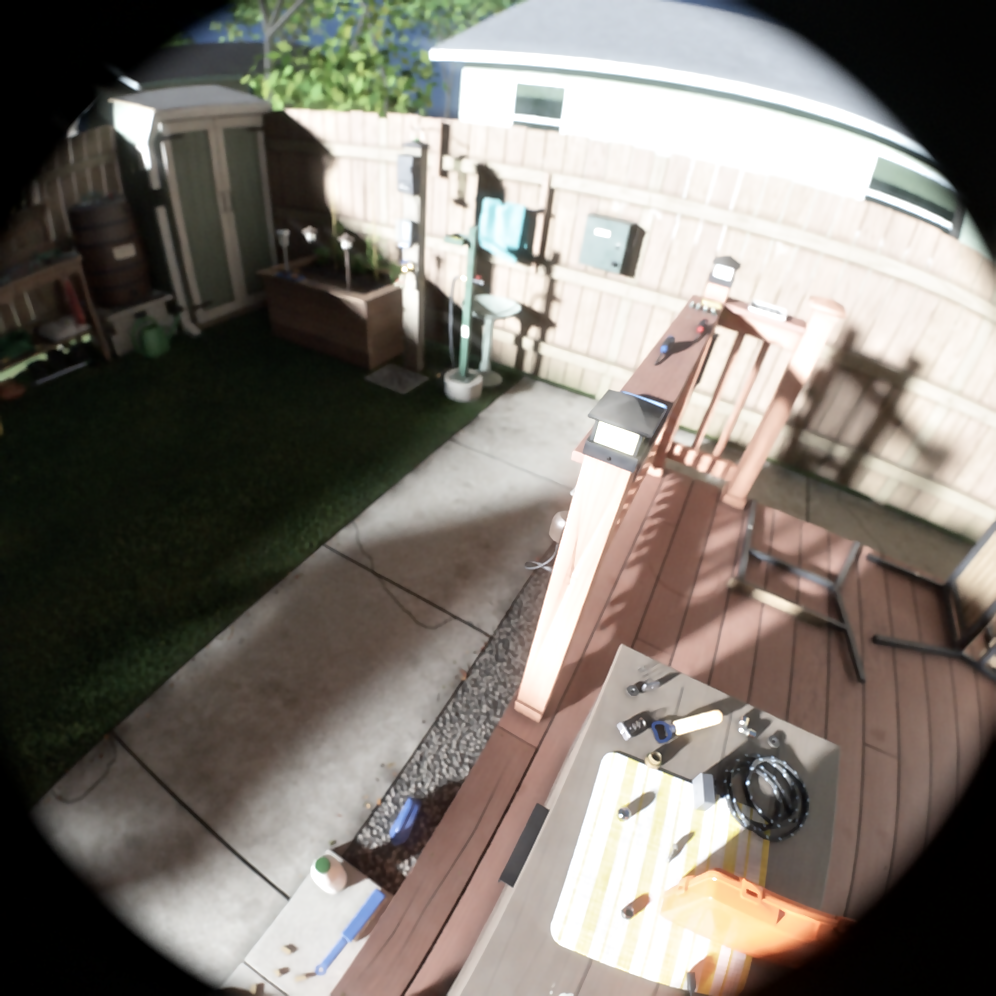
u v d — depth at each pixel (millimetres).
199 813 1502
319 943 1258
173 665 1900
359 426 3341
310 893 1360
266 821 1519
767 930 542
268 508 2644
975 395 2559
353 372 3924
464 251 3755
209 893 1324
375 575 2372
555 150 3066
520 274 3679
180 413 3273
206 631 2040
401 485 2905
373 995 923
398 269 4189
